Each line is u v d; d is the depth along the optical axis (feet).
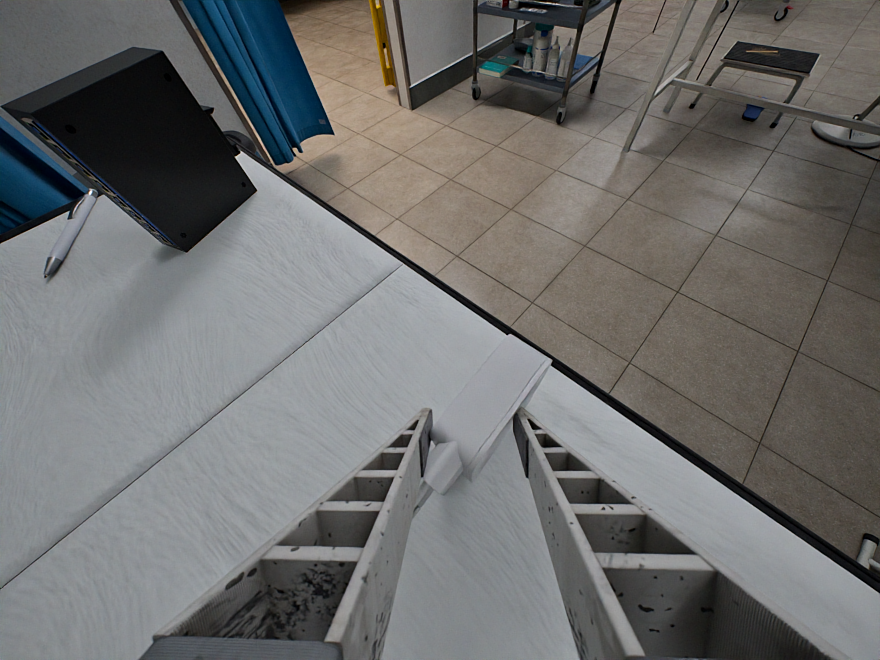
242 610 0.199
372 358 0.777
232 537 0.596
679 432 2.963
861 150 4.943
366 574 0.195
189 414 0.731
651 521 0.236
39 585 0.577
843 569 0.518
